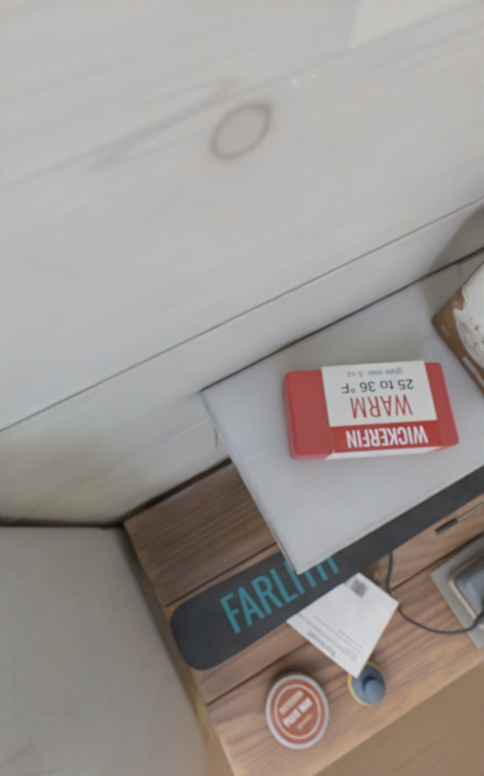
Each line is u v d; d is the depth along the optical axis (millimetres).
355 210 212
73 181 120
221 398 332
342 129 155
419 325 352
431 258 334
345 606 628
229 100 121
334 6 112
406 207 237
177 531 721
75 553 493
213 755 1340
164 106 113
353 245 246
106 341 205
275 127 139
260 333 294
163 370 267
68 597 415
